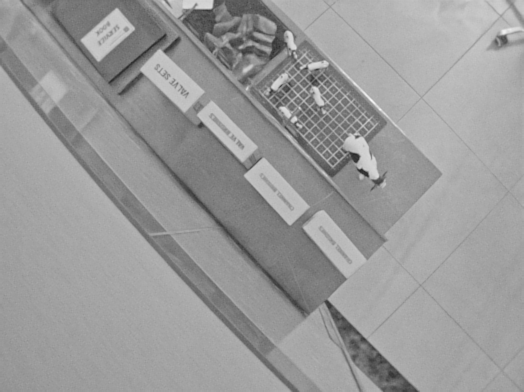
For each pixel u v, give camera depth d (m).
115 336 0.313
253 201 1.259
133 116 1.284
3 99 0.505
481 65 2.642
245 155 1.079
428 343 2.488
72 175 0.523
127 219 0.579
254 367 0.519
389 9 2.678
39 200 0.386
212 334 0.496
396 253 2.540
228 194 1.261
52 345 0.240
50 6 1.284
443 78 2.636
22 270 0.275
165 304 0.451
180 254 0.634
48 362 0.225
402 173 1.733
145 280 0.459
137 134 1.291
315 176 1.264
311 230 1.062
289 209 1.067
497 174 2.578
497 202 2.563
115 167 0.718
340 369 0.946
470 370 2.468
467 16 2.672
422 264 2.533
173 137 1.278
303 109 1.757
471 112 2.615
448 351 2.481
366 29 2.667
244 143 1.082
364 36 2.663
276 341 0.685
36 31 1.113
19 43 0.799
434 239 2.546
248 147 1.081
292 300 1.240
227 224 1.253
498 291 2.512
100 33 1.274
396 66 2.644
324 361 0.873
